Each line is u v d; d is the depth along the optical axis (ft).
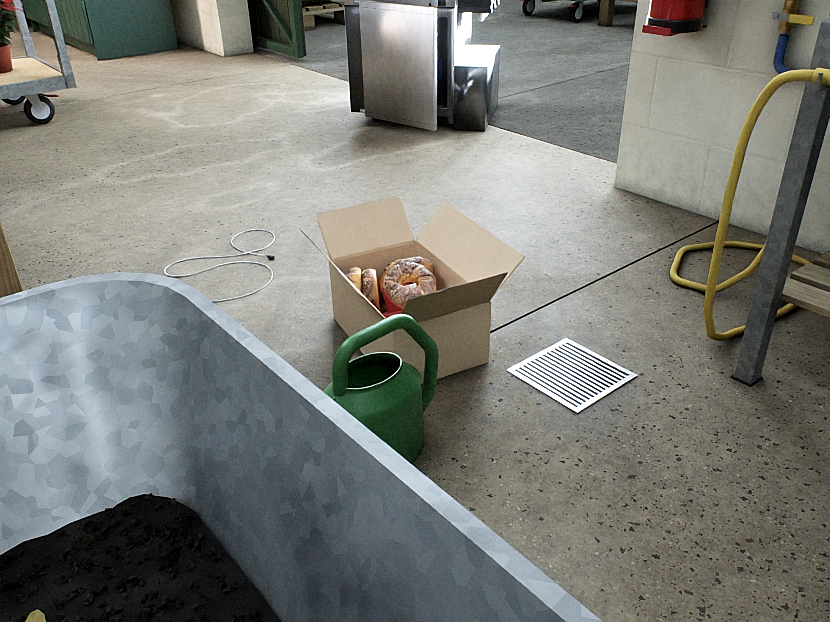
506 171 9.078
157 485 2.359
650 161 8.096
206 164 9.491
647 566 3.931
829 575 3.872
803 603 3.729
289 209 8.180
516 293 6.468
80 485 2.311
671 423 4.927
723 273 6.710
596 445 4.752
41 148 10.137
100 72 13.956
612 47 15.065
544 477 4.511
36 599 2.036
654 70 7.702
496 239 5.541
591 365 5.502
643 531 4.136
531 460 4.642
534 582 1.408
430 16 9.271
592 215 7.882
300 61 14.538
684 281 6.487
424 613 1.588
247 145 10.127
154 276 2.514
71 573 2.099
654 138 7.964
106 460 2.359
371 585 1.711
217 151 9.928
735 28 6.931
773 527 4.150
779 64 6.634
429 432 4.890
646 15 7.571
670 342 5.760
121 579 2.063
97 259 7.193
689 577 3.869
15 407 2.296
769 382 5.297
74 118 11.360
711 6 7.035
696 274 6.704
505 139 10.148
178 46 15.949
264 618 1.956
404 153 9.729
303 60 14.610
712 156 7.522
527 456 4.674
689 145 7.676
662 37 7.515
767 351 5.631
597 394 5.199
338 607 1.794
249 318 6.189
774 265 4.823
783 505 4.290
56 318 2.425
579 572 3.904
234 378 2.163
